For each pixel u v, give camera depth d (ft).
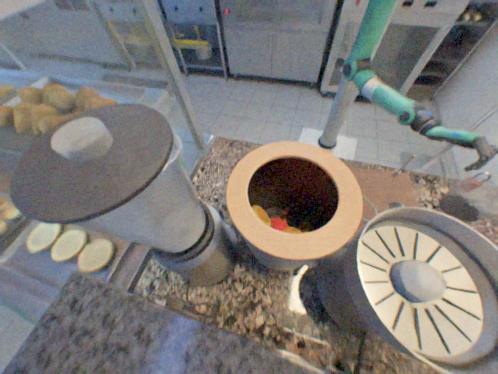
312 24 6.228
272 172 1.662
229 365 0.948
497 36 5.388
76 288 1.174
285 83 8.573
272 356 0.957
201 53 8.732
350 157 4.964
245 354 0.967
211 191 2.366
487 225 1.964
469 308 0.990
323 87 7.333
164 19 7.438
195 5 6.741
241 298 1.747
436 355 0.901
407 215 1.152
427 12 4.973
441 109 6.966
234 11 6.535
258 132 7.034
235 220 1.088
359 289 0.941
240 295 1.760
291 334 1.590
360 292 0.938
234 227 2.105
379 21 2.423
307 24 6.264
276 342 1.569
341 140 5.290
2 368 3.882
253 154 1.338
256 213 1.738
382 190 2.228
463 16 5.709
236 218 1.094
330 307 1.568
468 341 0.922
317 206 1.754
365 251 1.165
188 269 1.294
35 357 1.008
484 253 0.999
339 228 1.030
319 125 7.055
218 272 1.679
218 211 1.753
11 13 0.808
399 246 1.173
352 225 1.035
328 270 1.635
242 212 1.111
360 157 6.170
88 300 1.135
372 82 2.791
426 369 1.437
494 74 5.219
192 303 1.709
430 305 1.013
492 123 4.970
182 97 2.020
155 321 1.062
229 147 2.737
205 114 7.748
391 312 1.002
